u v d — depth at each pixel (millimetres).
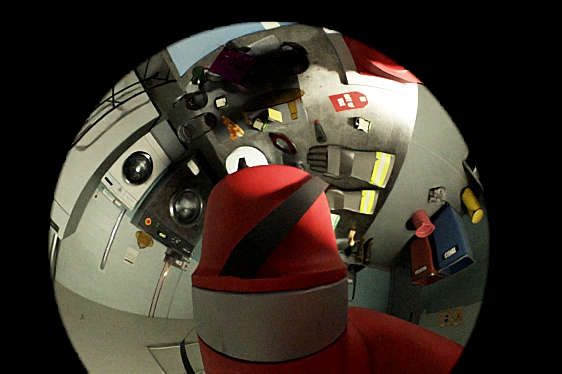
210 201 57
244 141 346
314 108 187
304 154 337
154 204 929
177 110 637
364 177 295
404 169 595
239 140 345
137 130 459
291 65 74
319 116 204
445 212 390
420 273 841
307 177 54
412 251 1116
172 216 1154
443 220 441
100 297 563
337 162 297
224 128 301
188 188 1252
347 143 242
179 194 1165
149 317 1461
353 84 73
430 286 775
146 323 1233
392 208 1058
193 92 140
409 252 1467
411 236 1176
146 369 436
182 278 2363
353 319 53
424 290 901
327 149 278
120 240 1015
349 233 592
